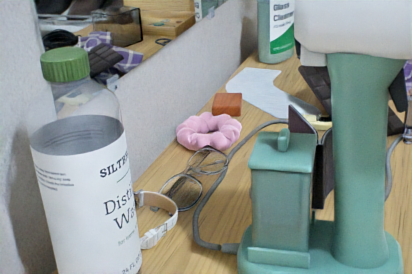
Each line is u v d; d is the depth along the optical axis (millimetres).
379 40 372
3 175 481
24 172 508
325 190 613
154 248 564
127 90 678
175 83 816
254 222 543
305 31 393
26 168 510
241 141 756
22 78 491
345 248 475
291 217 536
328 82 822
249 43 1166
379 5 362
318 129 781
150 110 746
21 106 494
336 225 478
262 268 481
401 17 358
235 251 525
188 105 875
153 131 762
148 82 731
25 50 491
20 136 497
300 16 393
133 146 710
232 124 761
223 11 986
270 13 1008
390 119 763
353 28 376
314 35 390
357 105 416
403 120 801
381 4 361
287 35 1046
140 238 551
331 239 498
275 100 889
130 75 682
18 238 510
